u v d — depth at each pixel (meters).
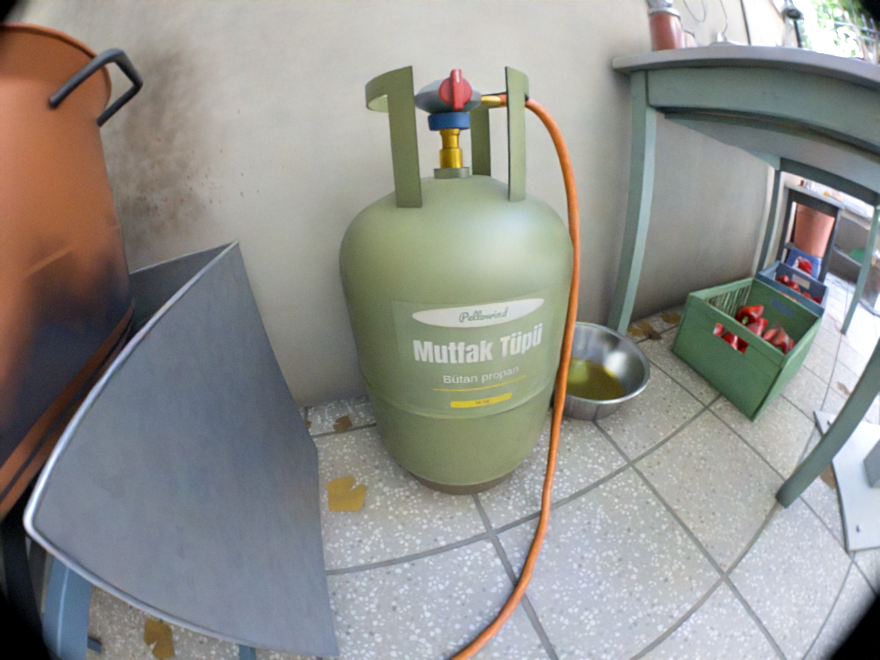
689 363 0.670
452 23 0.402
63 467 0.051
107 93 0.138
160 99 0.301
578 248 0.369
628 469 0.456
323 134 0.440
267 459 0.308
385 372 0.332
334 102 0.421
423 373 0.304
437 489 0.469
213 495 0.175
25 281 0.062
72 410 0.100
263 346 0.399
